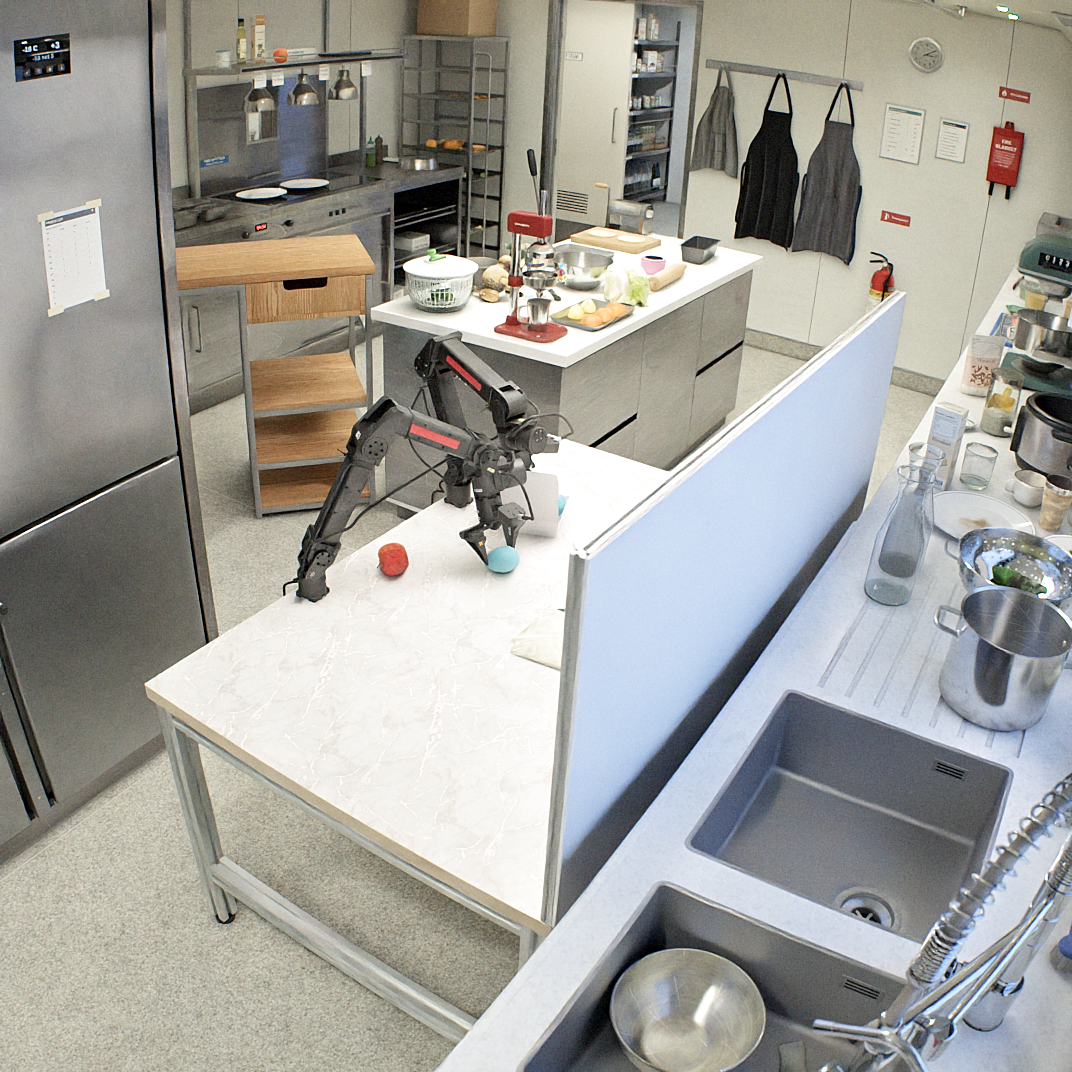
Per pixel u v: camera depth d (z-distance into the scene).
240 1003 1.948
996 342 2.762
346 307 3.489
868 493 4.247
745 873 1.232
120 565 2.276
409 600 2.093
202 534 2.498
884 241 5.165
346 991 2.009
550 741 1.732
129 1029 1.844
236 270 3.356
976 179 4.736
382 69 5.727
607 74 6.882
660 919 1.248
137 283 2.067
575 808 1.270
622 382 3.565
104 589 2.250
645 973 1.214
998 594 1.581
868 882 1.430
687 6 5.186
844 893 1.413
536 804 1.594
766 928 1.152
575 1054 1.148
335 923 2.175
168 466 2.325
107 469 2.158
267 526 3.748
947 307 5.120
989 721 1.478
